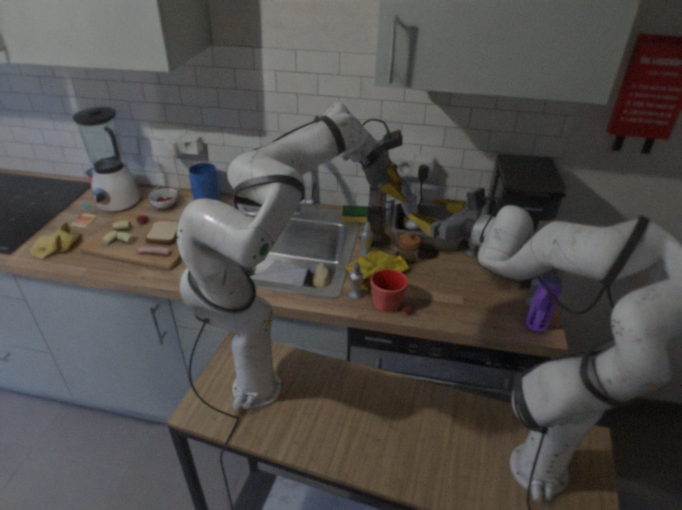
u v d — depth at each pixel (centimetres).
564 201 177.6
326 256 195.9
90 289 168.7
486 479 110.0
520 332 142.4
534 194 143.9
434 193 185.8
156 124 193.7
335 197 196.0
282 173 86.7
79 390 209.6
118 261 168.8
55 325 185.6
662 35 140.8
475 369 153.0
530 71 124.1
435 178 182.2
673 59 140.6
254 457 117.1
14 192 205.4
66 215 192.2
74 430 218.8
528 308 150.5
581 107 157.7
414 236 166.4
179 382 189.9
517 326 144.4
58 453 209.7
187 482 138.3
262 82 174.6
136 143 200.9
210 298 101.2
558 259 84.1
